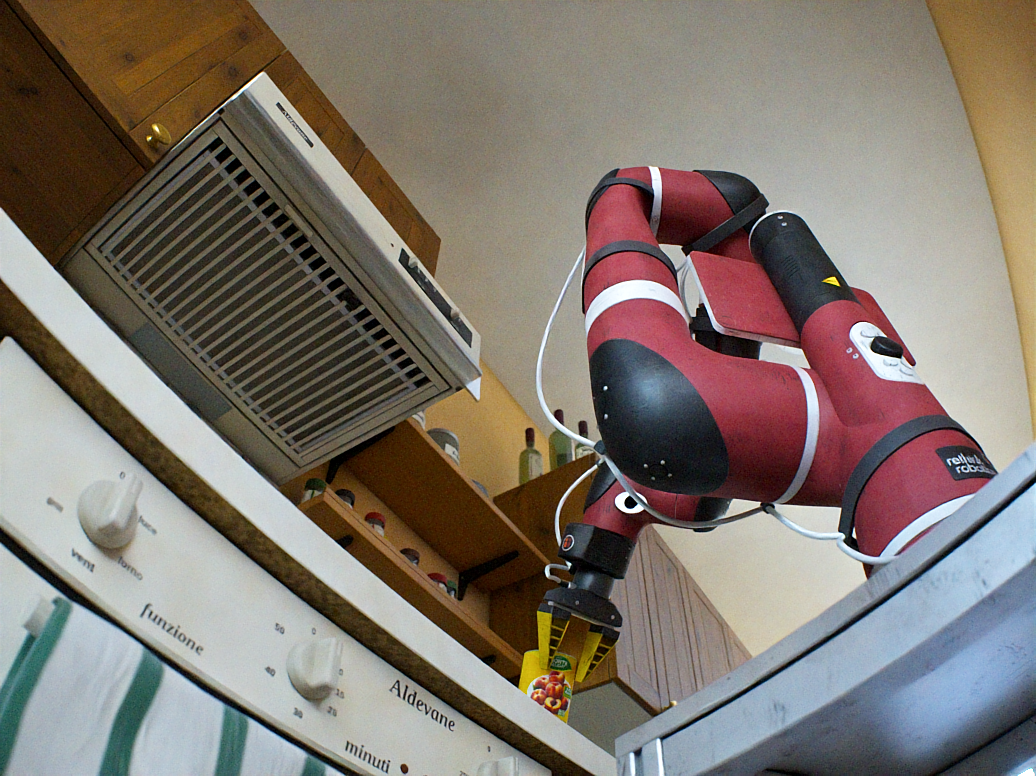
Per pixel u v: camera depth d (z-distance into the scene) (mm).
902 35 1885
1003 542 295
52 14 847
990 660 398
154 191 1047
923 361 2624
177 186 1044
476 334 1344
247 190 1117
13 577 308
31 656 245
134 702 281
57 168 953
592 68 2030
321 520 1355
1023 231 2018
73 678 259
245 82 1298
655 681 1720
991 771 470
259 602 460
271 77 1400
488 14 1937
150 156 956
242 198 1063
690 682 1949
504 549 1814
